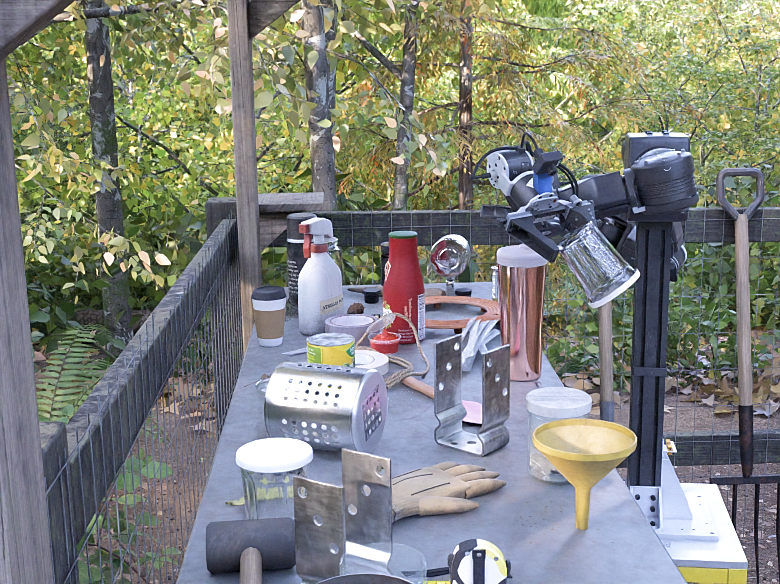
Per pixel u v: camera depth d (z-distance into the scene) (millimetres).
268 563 1218
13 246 698
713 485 2414
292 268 2378
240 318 2811
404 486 1398
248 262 2602
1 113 680
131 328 5867
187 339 1902
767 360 4834
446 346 1592
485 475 1453
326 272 2172
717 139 9269
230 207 2857
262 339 2113
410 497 1372
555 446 1344
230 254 2635
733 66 14419
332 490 1088
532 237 1699
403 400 1801
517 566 1240
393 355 2050
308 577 1130
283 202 2689
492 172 1777
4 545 674
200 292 2067
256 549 1210
